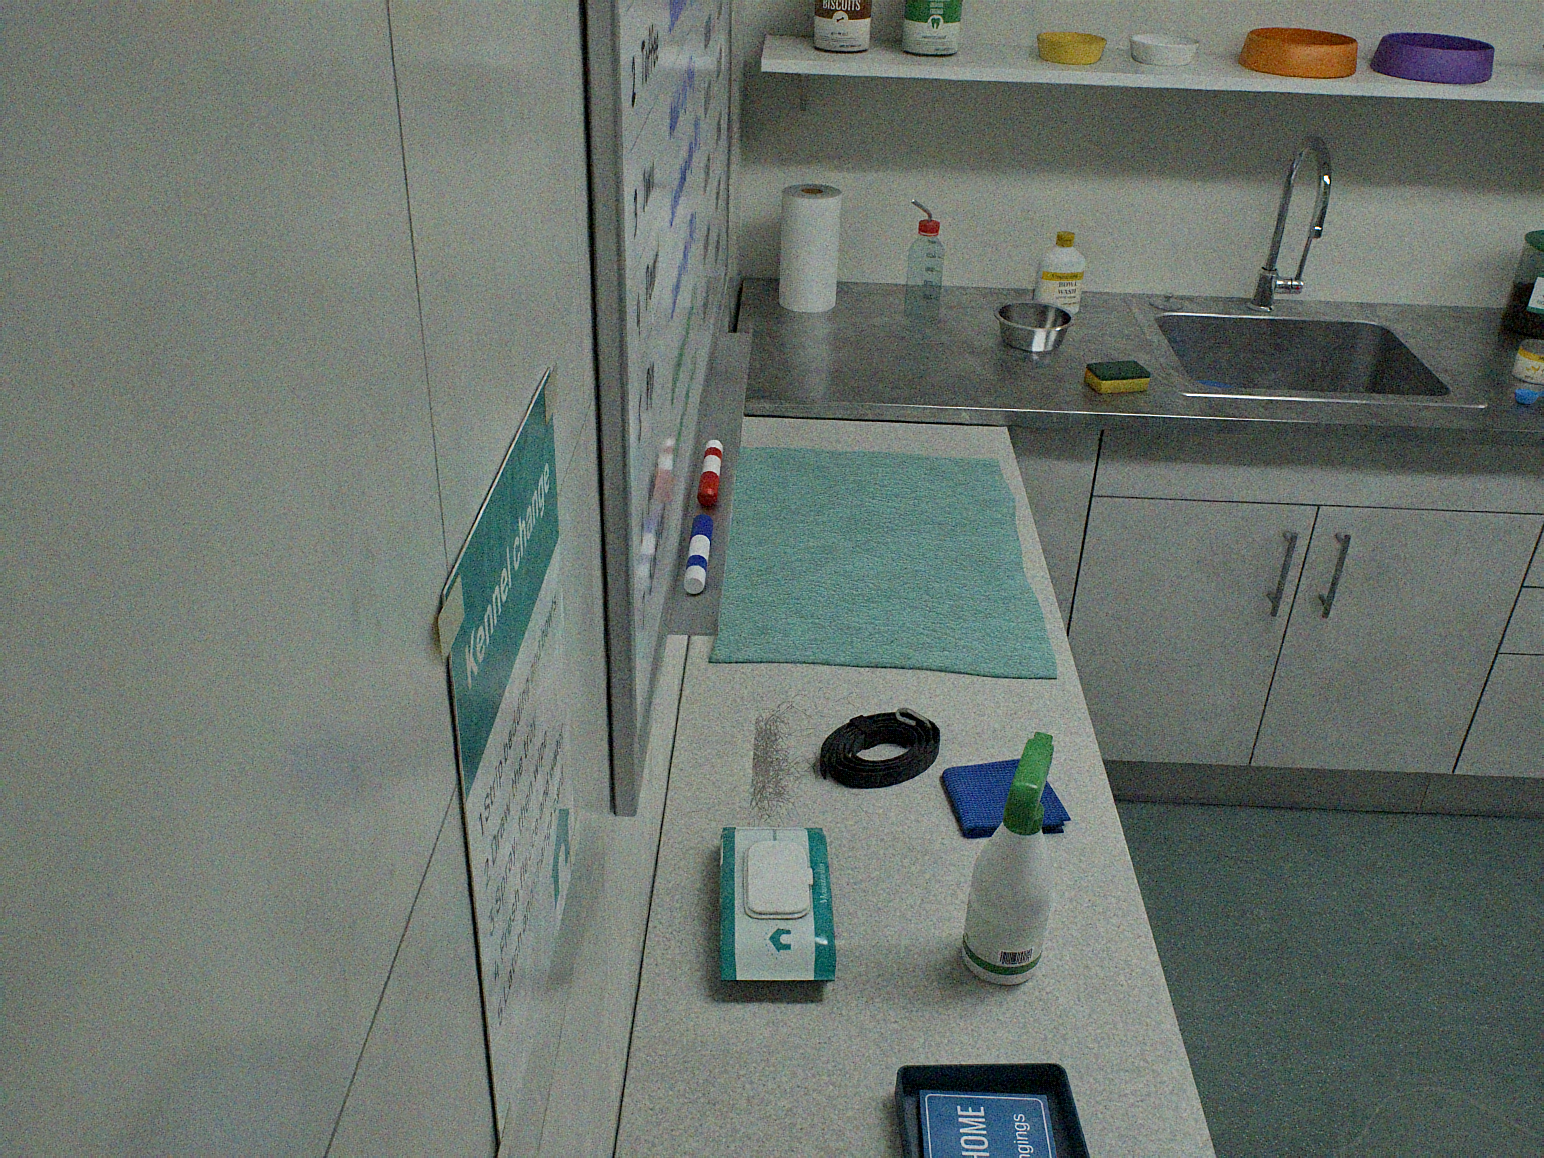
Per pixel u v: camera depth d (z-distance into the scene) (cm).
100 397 22.7
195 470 26.4
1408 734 263.8
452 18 44.2
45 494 21.1
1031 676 164.4
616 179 73.9
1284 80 234.9
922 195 270.4
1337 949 248.0
